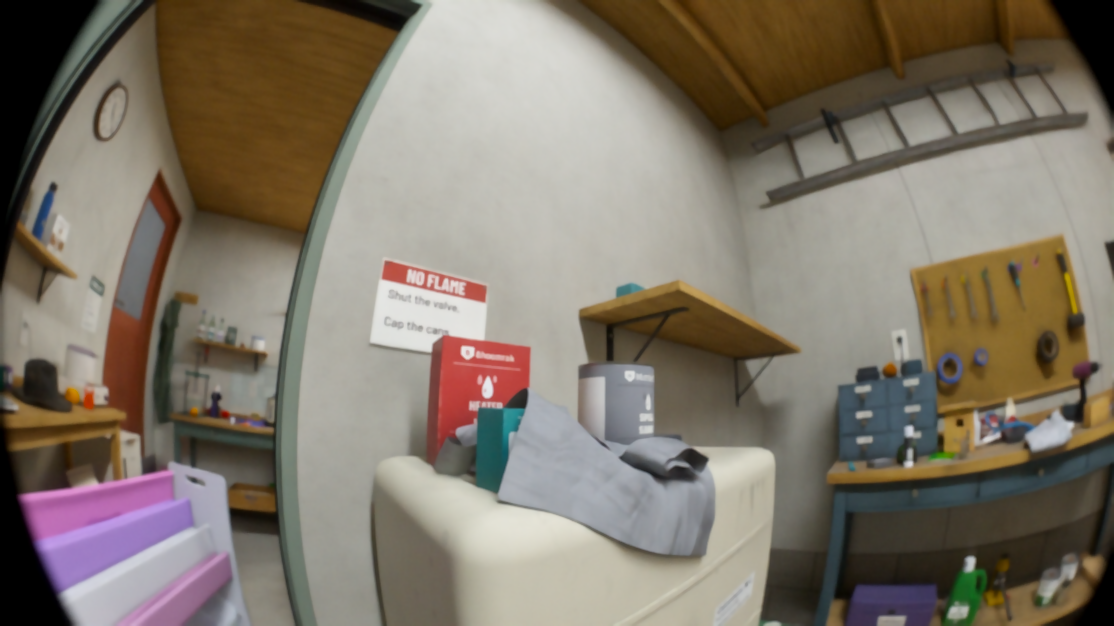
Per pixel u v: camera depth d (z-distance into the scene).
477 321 0.611
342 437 0.429
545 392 0.692
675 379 1.010
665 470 0.325
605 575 0.255
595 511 0.269
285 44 0.814
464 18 0.678
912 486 0.673
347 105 1.287
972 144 0.718
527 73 0.803
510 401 0.364
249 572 1.078
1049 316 0.453
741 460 0.490
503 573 0.200
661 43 1.298
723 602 0.388
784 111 1.532
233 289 1.990
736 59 1.314
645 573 0.288
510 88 0.753
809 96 1.406
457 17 0.663
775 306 1.527
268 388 2.125
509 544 0.211
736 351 1.173
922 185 0.970
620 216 0.956
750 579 0.456
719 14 1.075
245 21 0.592
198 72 0.675
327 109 1.275
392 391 0.495
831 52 1.087
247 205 1.888
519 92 0.772
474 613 0.188
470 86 0.670
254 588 0.965
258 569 1.153
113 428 0.503
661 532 0.298
